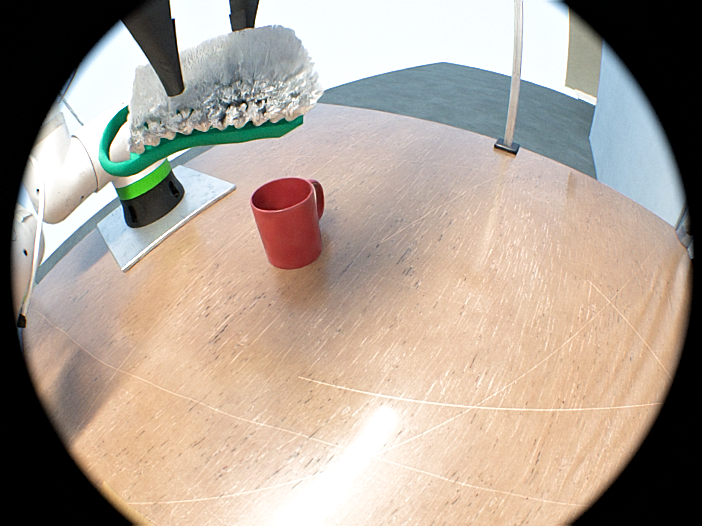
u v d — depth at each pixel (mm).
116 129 150
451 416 263
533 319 331
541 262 396
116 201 2381
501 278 381
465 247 426
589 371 267
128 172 143
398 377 300
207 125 139
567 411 241
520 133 2826
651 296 320
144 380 297
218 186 582
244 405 283
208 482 218
